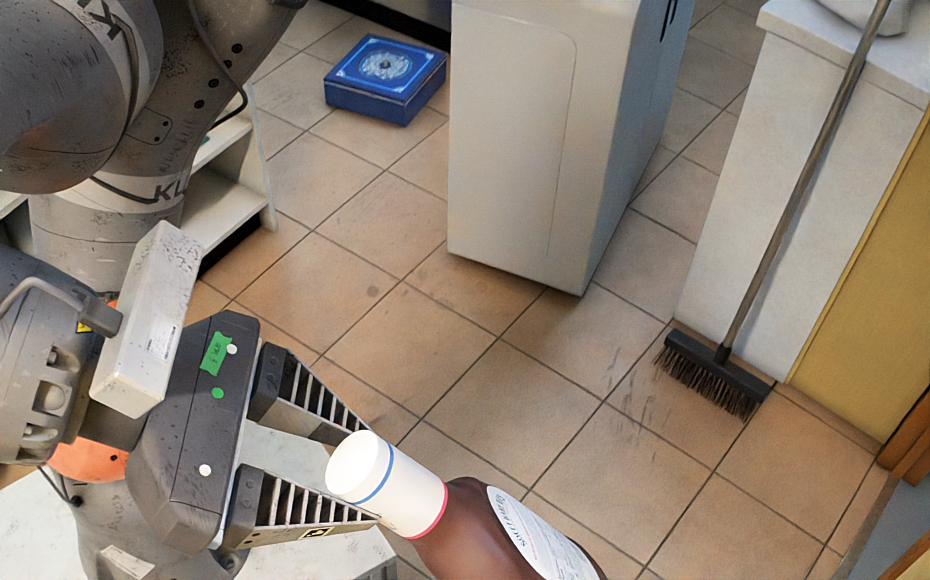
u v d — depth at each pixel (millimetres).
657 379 2182
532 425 2119
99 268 680
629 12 1494
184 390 439
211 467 435
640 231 2393
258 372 480
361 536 1157
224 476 437
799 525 2023
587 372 2186
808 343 2034
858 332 1914
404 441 2095
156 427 425
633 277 2320
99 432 426
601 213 2026
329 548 1149
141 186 650
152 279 372
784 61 1508
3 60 363
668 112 2622
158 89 589
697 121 2609
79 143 435
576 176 1896
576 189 1929
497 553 526
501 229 2133
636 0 1482
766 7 1451
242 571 1134
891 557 1994
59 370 383
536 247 2138
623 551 1989
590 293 2292
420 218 2395
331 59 2706
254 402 479
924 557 913
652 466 2079
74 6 410
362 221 2388
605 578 623
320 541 1153
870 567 1983
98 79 426
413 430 2107
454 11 1631
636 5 1484
